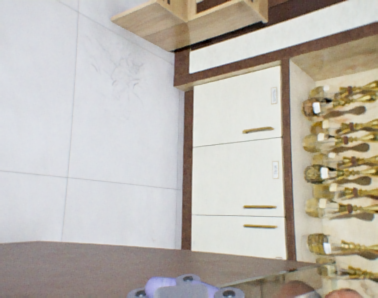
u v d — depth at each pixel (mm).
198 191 1685
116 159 1478
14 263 617
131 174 1536
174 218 1732
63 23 1346
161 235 1650
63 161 1288
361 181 1558
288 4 1526
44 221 1216
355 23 1357
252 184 1533
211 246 1603
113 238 1432
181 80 1790
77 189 1322
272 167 1491
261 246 1472
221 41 1693
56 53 1310
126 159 1521
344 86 1655
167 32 1616
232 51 1644
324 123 1573
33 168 1201
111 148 1463
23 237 1159
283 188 1454
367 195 1538
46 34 1288
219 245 1581
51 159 1253
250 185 1537
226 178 1609
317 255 1529
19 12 1222
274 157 1495
